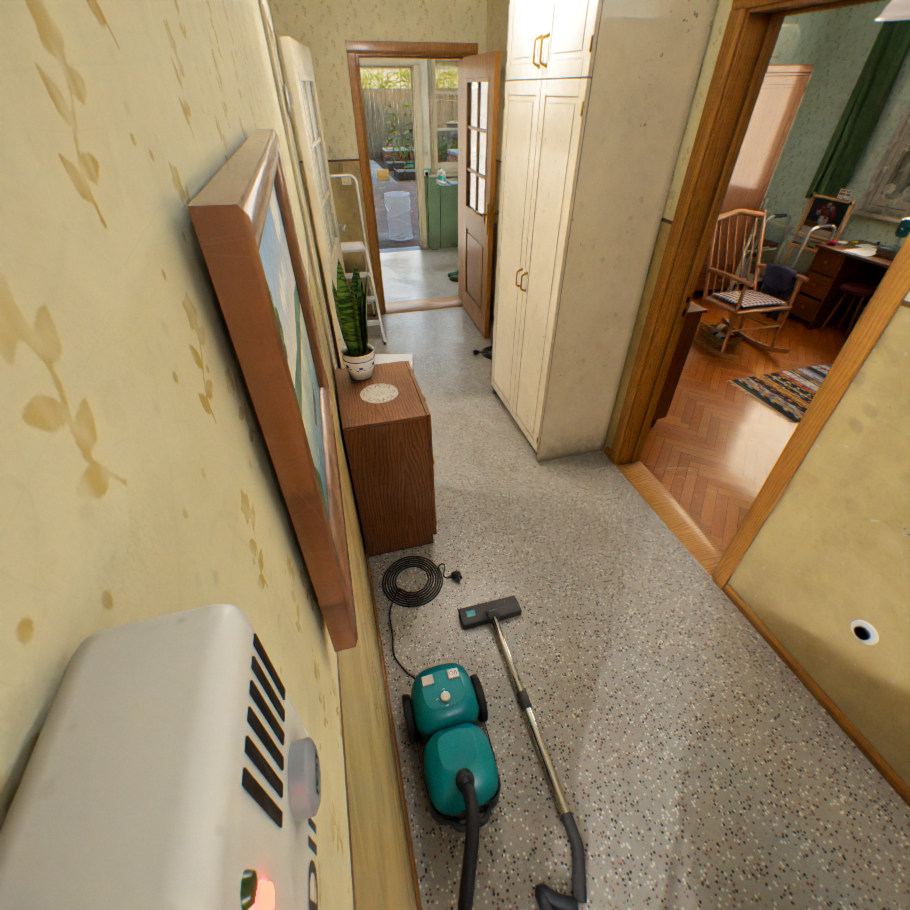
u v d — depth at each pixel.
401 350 4.104
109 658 0.082
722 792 1.528
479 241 4.007
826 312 4.335
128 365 0.134
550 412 2.647
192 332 0.198
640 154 1.914
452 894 1.338
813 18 4.202
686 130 1.901
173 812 0.065
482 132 3.501
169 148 0.214
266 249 0.357
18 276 0.094
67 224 0.116
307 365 0.562
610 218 2.044
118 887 0.059
